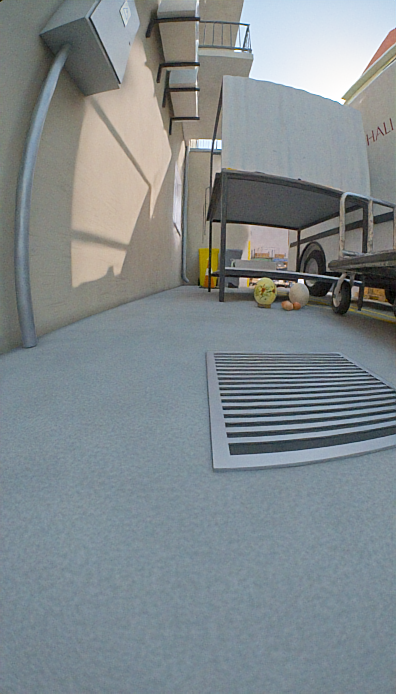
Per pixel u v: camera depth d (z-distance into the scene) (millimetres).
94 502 128
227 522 123
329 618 57
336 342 566
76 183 628
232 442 196
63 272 670
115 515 121
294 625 58
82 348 462
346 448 180
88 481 145
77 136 526
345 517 117
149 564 92
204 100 2452
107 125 703
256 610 68
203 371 361
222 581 85
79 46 191
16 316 461
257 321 812
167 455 182
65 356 409
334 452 177
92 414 231
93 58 265
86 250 814
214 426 218
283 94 953
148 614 64
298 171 1187
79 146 564
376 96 919
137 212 1450
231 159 1150
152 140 1502
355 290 5832
